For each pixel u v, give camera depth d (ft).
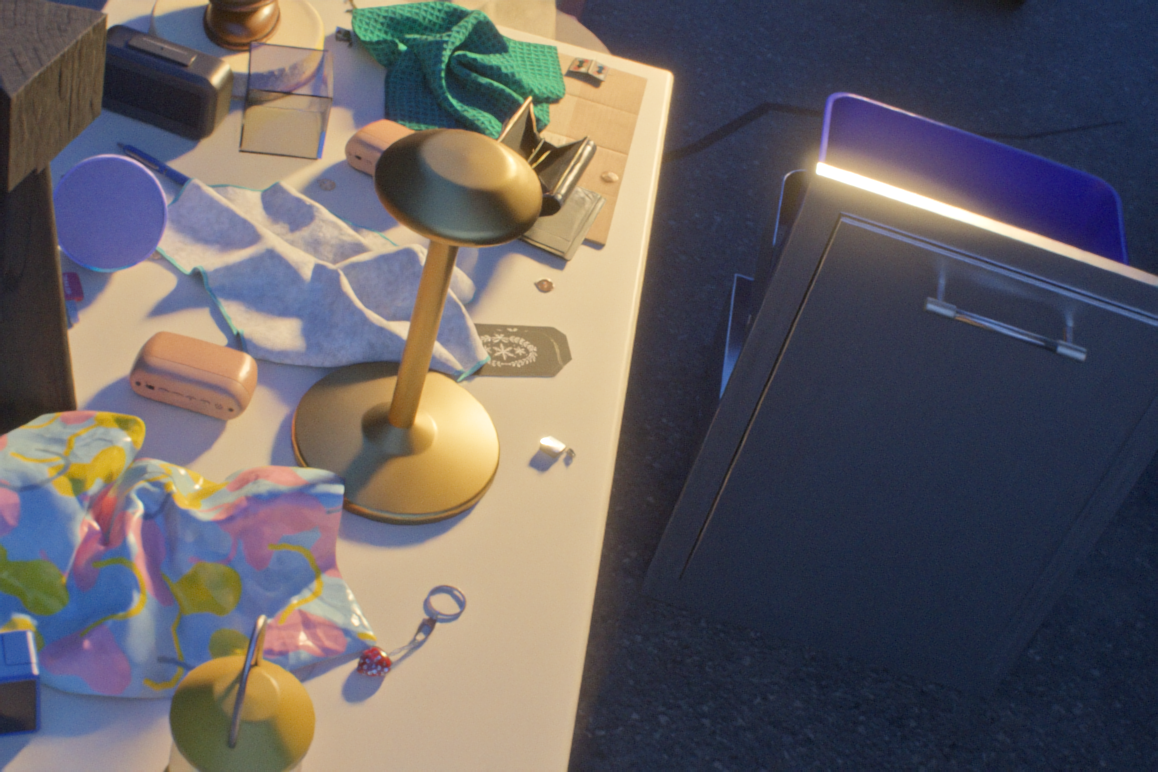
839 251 6.142
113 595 3.850
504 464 4.575
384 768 3.825
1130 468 6.563
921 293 6.191
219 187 5.030
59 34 3.697
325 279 4.806
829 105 7.418
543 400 4.780
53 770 3.613
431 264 4.048
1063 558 6.936
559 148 5.355
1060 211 7.687
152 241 4.685
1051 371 6.303
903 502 6.866
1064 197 7.639
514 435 4.659
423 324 4.176
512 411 4.721
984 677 7.486
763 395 6.647
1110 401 6.339
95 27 3.762
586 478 4.608
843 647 7.524
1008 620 7.190
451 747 3.908
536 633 4.200
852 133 7.644
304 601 4.090
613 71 6.002
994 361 6.325
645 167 5.664
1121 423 6.396
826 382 6.542
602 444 4.713
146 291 4.716
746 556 7.229
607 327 5.058
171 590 3.975
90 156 5.062
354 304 4.675
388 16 5.786
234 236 4.917
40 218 3.938
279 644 3.959
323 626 4.029
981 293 6.139
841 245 6.123
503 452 4.605
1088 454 6.524
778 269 6.277
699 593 7.468
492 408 4.712
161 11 5.491
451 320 4.840
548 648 4.176
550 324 5.009
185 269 4.800
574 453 4.650
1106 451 6.498
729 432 6.833
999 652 7.365
